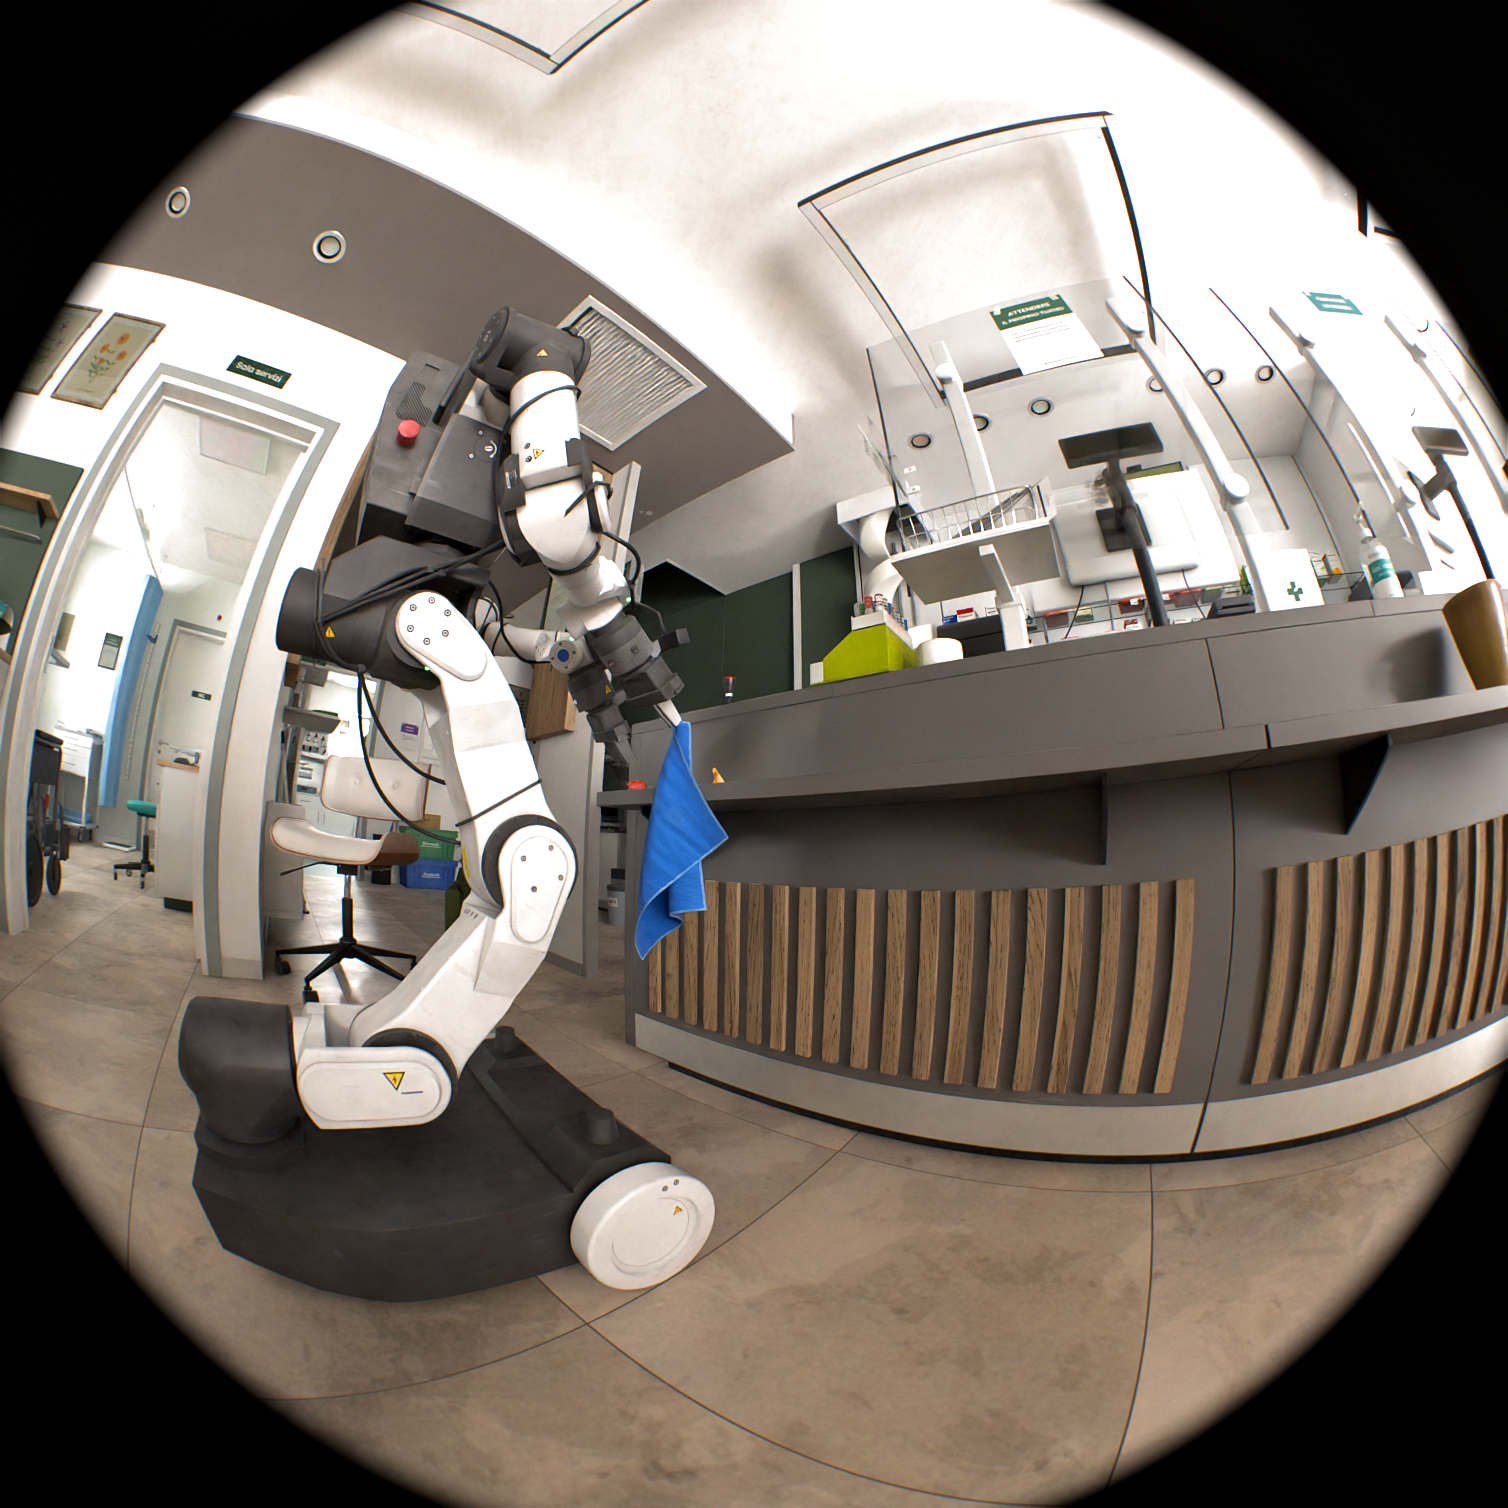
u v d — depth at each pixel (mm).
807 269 1550
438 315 1338
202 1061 235
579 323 1578
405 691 4600
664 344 1745
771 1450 118
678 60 501
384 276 1030
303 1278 151
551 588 2648
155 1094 267
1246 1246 175
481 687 593
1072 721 691
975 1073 667
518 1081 652
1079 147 601
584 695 992
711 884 1059
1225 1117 379
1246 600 523
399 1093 398
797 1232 515
